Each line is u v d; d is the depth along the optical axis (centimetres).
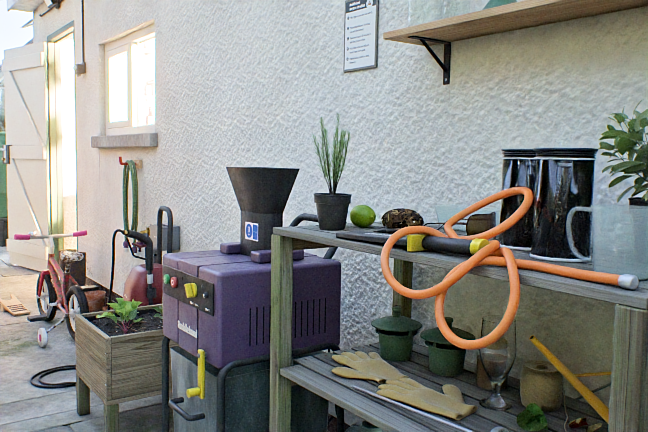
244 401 169.1
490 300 161.0
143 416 252.1
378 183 194.4
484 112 160.3
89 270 453.2
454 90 168.1
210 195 289.5
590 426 121.1
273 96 242.0
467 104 164.7
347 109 205.4
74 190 552.5
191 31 299.3
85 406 251.9
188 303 173.0
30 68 541.7
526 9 130.9
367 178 198.6
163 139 332.3
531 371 131.0
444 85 170.9
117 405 222.9
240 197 187.4
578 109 139.2
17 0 523.1
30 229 558.6
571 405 134.2
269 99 244.4
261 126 250.1
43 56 525.2
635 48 128.5
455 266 106.9
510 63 153.3
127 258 385.6
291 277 154.4
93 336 230.6
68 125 545.1
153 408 260.3
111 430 222.3
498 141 157.1
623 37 130.4
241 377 167.7
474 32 155.2
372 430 201.3
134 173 354.9
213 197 287.0
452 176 169.8
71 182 550.4
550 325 147.0
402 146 185.1
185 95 307.6
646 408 83.1
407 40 167.2
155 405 264.3
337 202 148.1
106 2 399.6
